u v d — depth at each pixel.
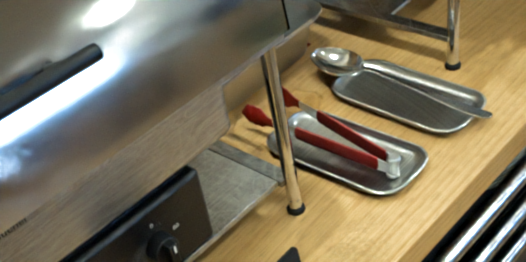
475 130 0.908
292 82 1.038
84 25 0.518
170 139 0.661
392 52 1.061
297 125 0.956
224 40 0.602
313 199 0.854
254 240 0.817
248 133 0.964
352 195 0.850
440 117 0.930
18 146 0.495
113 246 0.652
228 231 0.832
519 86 0.962
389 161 0.837
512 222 1.006
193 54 0.582
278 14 0.640
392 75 1.012
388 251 0.779
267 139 0.926
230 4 0.599
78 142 0.526
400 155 0.886
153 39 0.554
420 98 0.965
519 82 0.968
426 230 0.798
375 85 1.000
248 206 0.787
